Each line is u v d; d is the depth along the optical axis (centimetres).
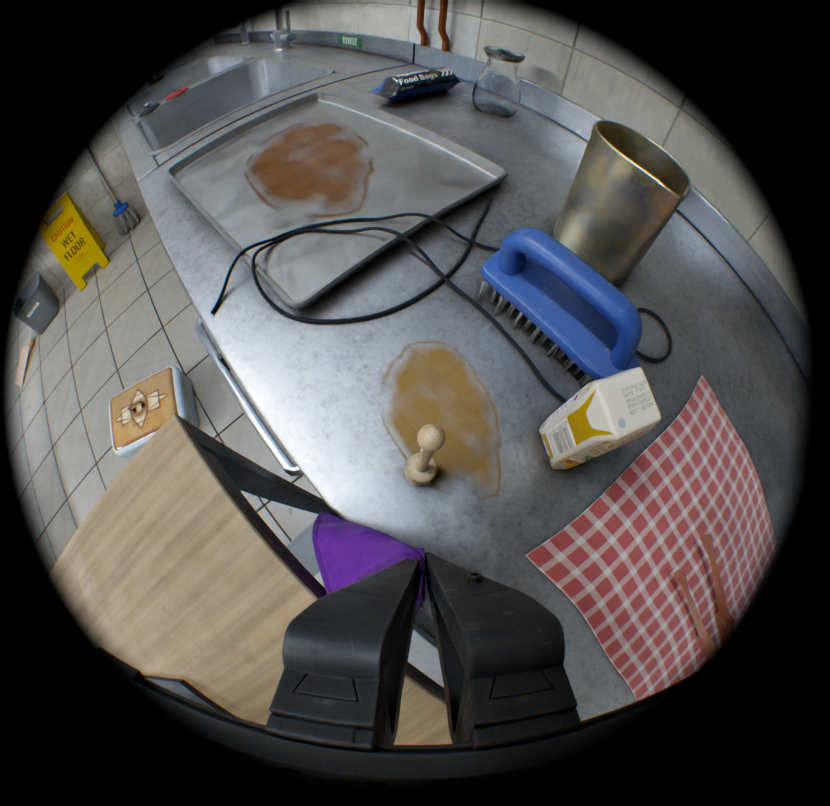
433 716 17.6
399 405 28.5
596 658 20.9
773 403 30.0
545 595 23.3
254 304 31.5
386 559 13.2
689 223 40.9
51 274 129.4
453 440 27.5
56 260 127.2
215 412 120.3
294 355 29.7
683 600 22.1
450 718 7.0
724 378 30.8
